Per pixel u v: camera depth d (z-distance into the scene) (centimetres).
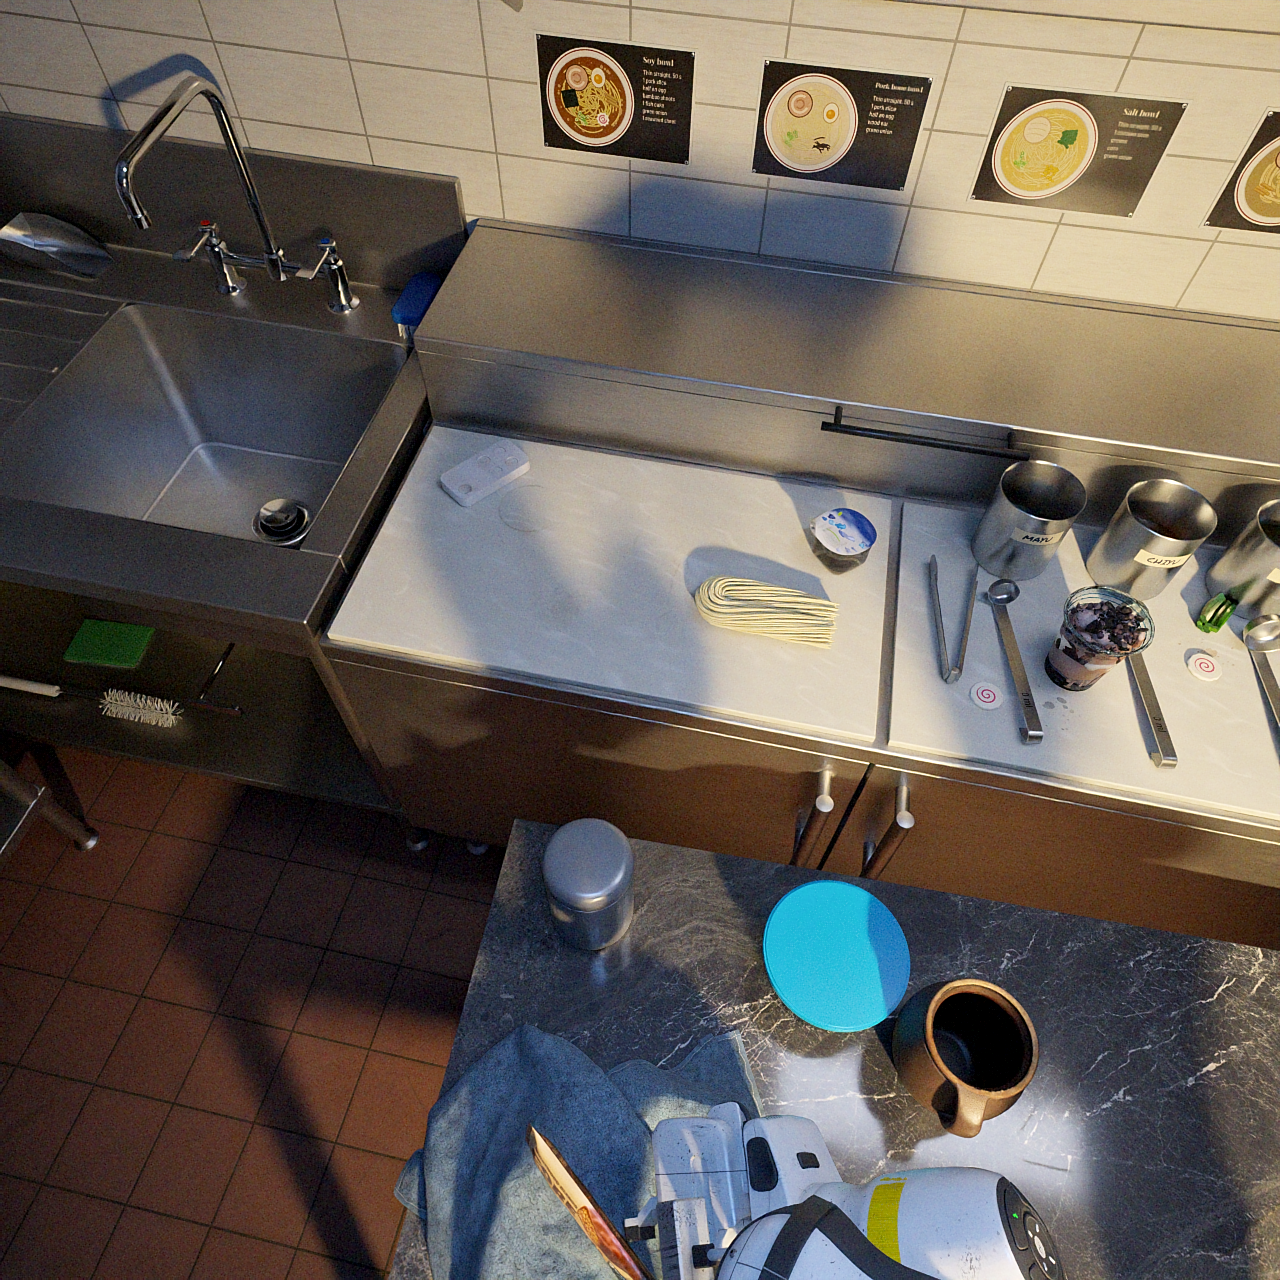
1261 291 123.4
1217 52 103.1
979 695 105.7
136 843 183.5
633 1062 84.1
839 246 130.3
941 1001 82.3
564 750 120.7
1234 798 99.2
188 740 174.9
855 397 115.4
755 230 131.0
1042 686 107.2
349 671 115.0
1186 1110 89.8
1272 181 112.2
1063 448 113.8
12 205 153.5
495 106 124.5
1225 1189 86.1
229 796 189.7
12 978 168.2
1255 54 102.6
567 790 131.3
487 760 128.6
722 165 124.4
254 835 184.8
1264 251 119.2
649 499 123.8
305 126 132.9
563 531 120.2
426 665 109.2
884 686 108.2
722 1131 64.5
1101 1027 94.0
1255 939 122.8
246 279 151.3
